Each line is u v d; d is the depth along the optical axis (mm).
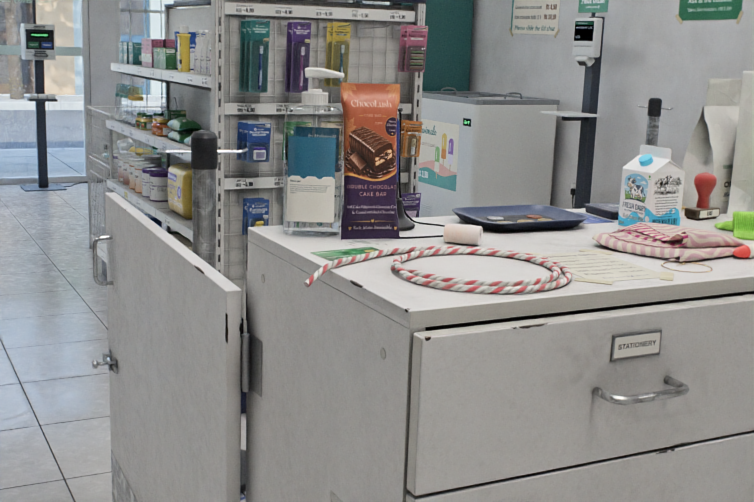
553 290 1033
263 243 1276
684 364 1082
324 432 1138
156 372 1728
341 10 3258
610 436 1055
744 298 1111
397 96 1266
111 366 2058
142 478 1895
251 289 1328
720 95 1552
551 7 6102
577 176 5688
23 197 7116
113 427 2155
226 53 3135
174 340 1592
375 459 1024
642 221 1383
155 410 1753
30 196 7169
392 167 1259
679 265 1173
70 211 6620
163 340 1664
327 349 1115
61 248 5481
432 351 933
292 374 1215
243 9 3113
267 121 3241
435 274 1088
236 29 3134
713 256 1206
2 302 4358
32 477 2660
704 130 1562
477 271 1109
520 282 1036
